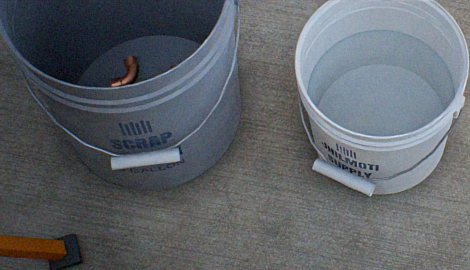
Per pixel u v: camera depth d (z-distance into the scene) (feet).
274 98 6.387
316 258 6.001
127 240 6.034
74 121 5.508
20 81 6.419
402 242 6.041
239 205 6.121
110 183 6.168
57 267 5.930
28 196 6.133
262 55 6.499
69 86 5.073
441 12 5.757
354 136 5.466
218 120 5.886
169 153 5.649
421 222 6.088
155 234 6.049
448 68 5.974
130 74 6.355
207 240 6.037
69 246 5.976
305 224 6.079
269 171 6.204
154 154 5.646
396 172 5.884
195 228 6.065
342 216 6.099
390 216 6.101
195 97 5.478
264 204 6.124
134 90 5.139
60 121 5.697
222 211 6.106
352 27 6.008
